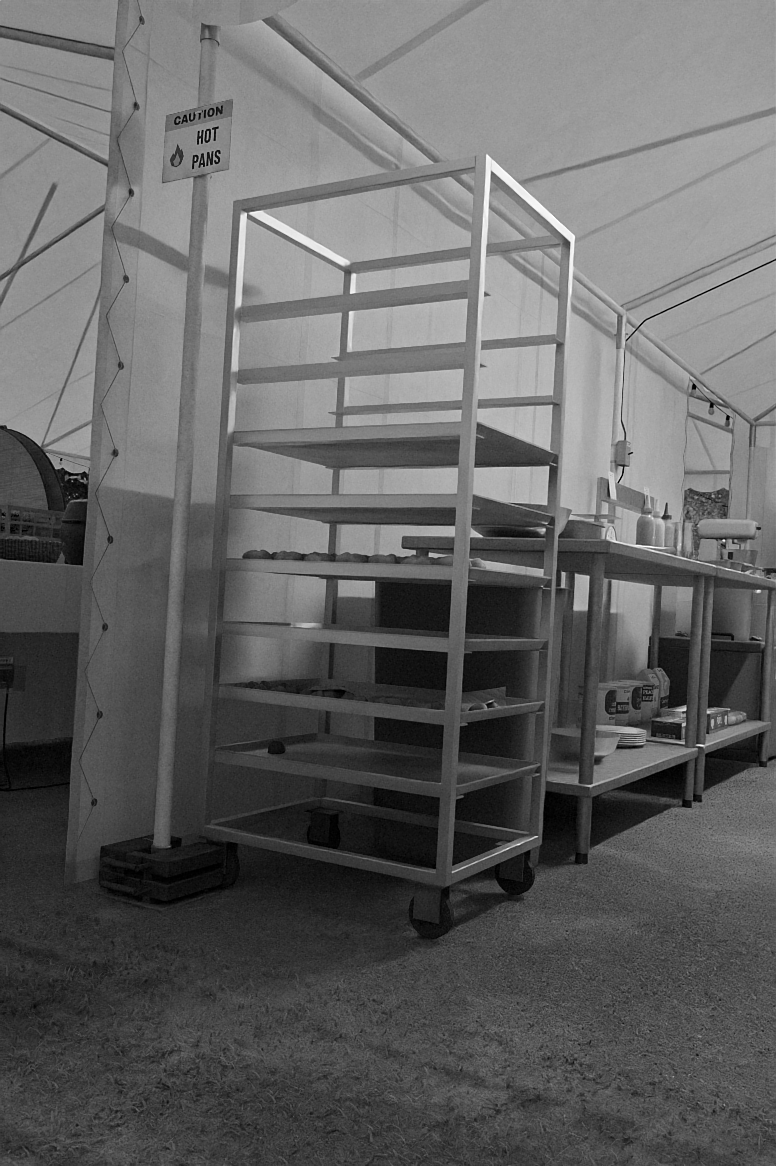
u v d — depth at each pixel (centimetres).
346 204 318.5
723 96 349.2
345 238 319.2
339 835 281.8
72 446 1402.2
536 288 444.8
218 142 237.2
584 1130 141.1
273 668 296.5
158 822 238.4
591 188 386.7
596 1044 169.6
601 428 523.2
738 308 539.5
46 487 668.9
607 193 393.0
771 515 899.3
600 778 303.9
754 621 571.8
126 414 243.4
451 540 312.3
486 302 405.0
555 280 463.7
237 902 236.5
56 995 177.1
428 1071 156.3
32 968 187.3
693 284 496.2
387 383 342.5
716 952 220.2
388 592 289.1
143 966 193.0
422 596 283.7
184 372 240.1
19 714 443.4
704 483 1243.7
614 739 334.1
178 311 257.5
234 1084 148.6
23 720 444.4
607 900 255.5
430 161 362.1
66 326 1090.0
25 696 444.6
